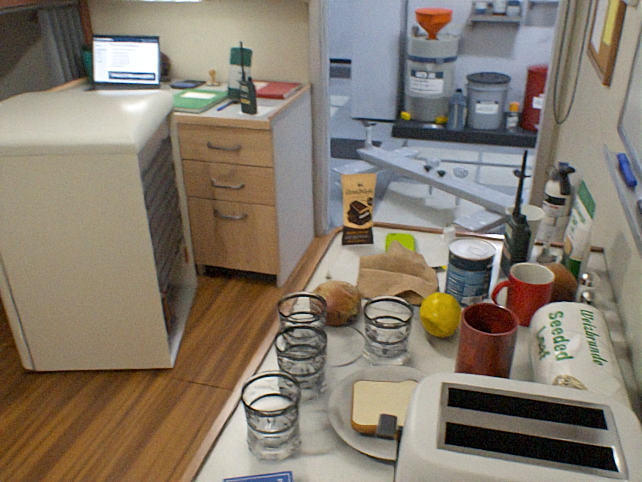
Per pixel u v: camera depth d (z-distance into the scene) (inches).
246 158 92.83
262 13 104.05
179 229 92.51
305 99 103.70
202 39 109.30
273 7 103.04
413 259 50.57
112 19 112.49
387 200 135.05
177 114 92.28
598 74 63.44
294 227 106.49
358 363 40.50
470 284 44.79
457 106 164.41
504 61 177.65
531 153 161.10
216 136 92.54
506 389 27.21
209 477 32.32
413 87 172.96
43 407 78.45
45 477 68.47
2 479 68.30
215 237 101.47
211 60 110.68
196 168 96.23
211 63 110.95
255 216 97.26
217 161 94.54
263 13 104.00
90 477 68.38
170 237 89.18
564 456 24.90
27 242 73.93
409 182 144.37
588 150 68.75
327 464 32.99
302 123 103.70
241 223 98.66
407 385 36.66
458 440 25.82
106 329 80.31
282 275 103.16
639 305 40.11
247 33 106.42
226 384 81.89
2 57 122.26
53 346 81.46
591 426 26.57
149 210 78.07
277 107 95.70
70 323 79.74
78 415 77.08
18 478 68.40
